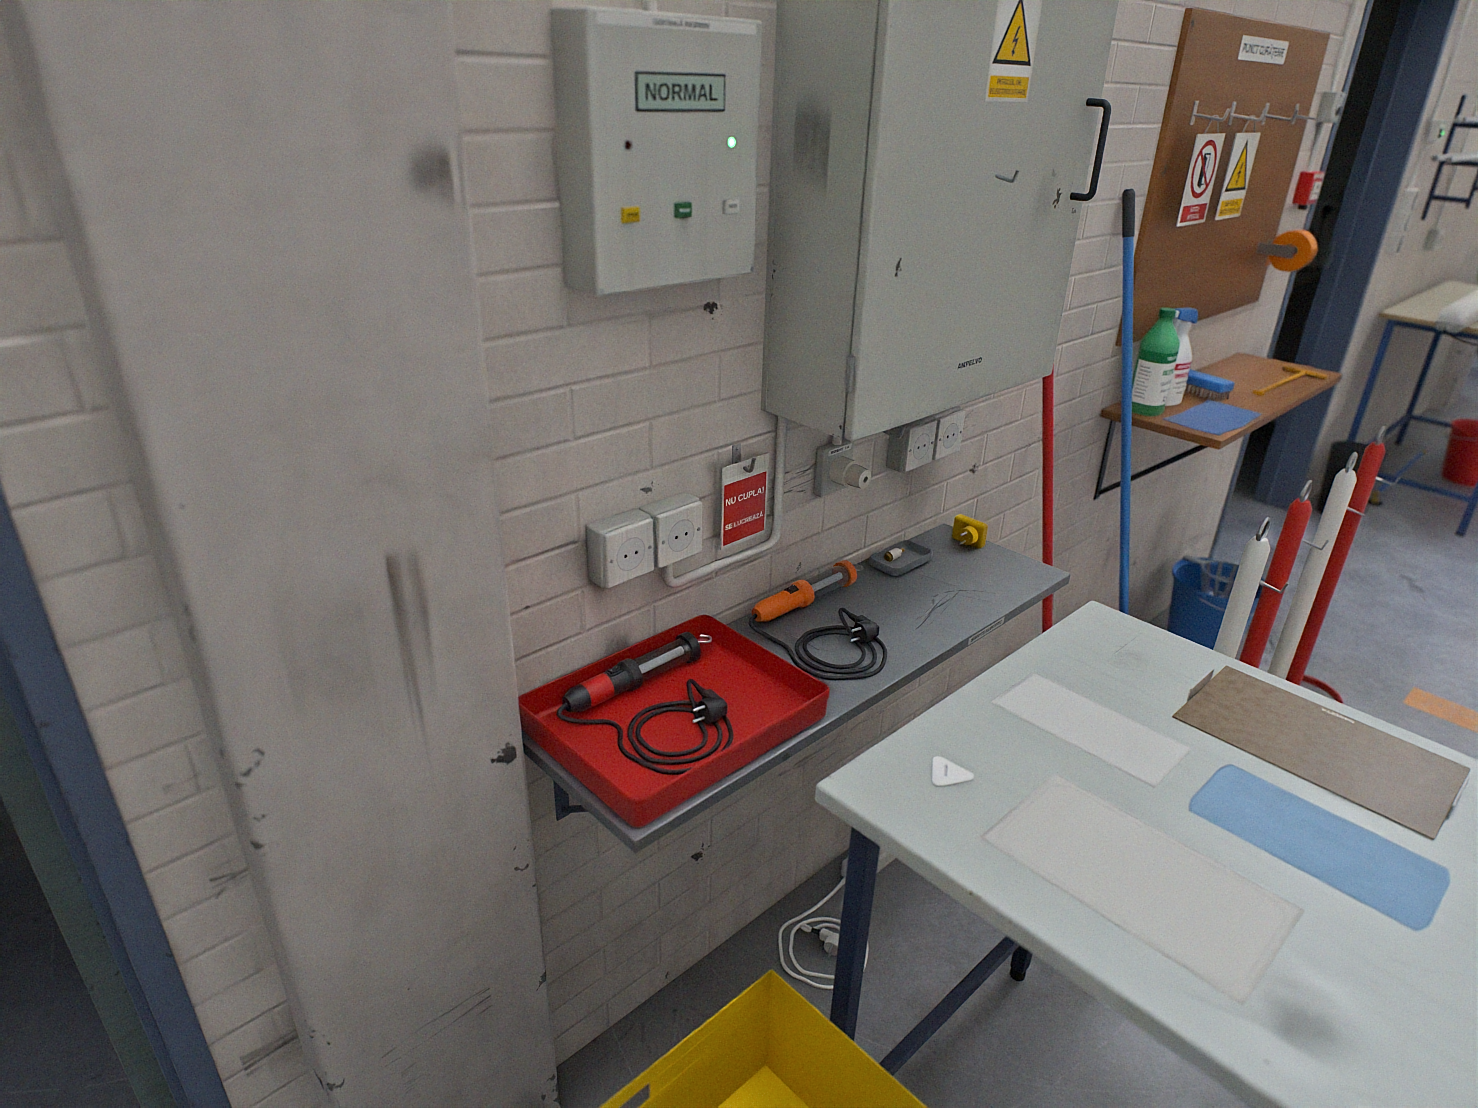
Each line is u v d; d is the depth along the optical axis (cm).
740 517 148.0
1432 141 343.8
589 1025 173.2
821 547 170.4
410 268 90.6
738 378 140.1
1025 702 130.9
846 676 144.8
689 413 135.6
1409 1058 83.5
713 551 150.1
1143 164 203.6
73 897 115.0
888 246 123.9
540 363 115.1
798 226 128.9
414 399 95.7
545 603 129.4
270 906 106.8
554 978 160.8
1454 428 439.4
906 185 122.0
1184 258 232.0
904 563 179.9
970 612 164.7
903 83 114.8
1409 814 111.9
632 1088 107.0
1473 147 408.9
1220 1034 85.3
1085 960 92.4
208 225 77.4
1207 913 98.0
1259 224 259.0
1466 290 437.1
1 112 72.4
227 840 108.4
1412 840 108.4
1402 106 336.8
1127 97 189.1
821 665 148.5
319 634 97.6
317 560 94.5
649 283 113.7
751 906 199.4
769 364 141.3
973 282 140.6
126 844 99.6
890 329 130.5
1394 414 491.3
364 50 80.8
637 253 110.9
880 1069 109.2
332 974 114.9
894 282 127.4
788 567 165.5
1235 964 92.2
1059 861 104.1
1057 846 106.2
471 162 100.1
